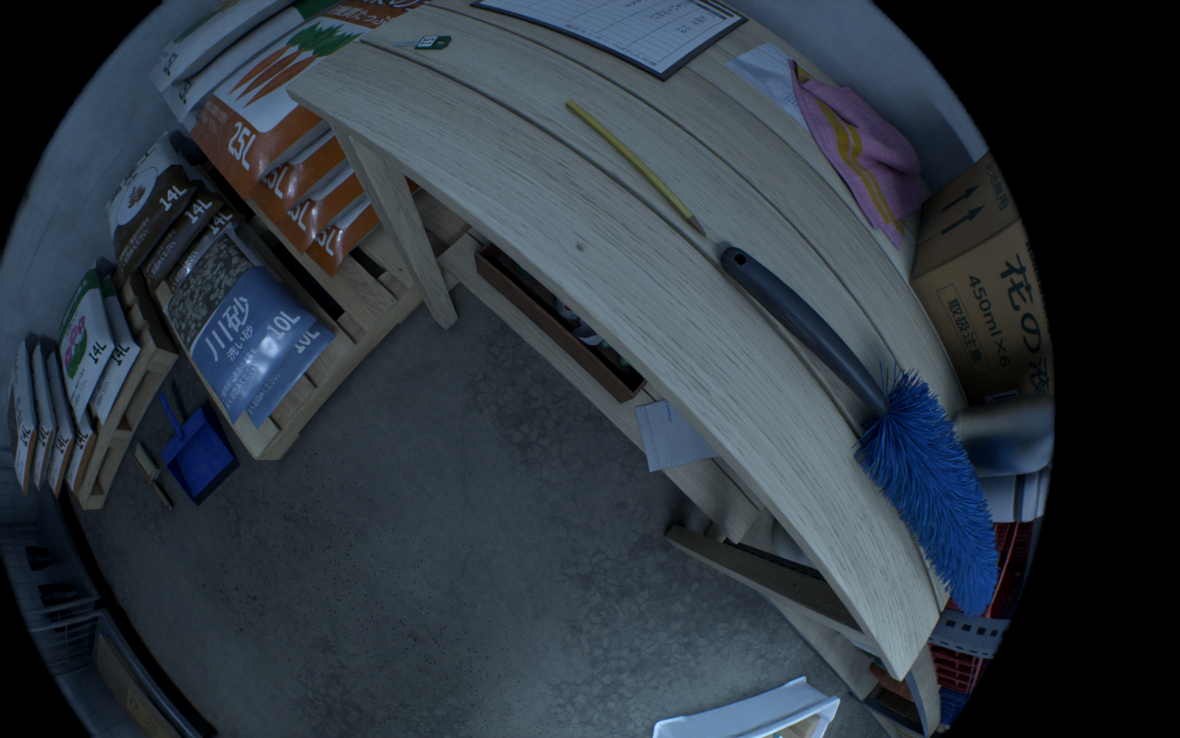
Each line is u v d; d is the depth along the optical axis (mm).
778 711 815
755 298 238
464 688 954
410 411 1034
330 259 874
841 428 237
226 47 478
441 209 961
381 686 947
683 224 250
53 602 629
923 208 263
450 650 967
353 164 407
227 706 907
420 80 263
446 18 276
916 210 264
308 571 982
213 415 1004
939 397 242
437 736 931
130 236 630
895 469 197
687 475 808
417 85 262
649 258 246
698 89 268
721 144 260
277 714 917
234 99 461
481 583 990
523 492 1017
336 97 261
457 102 259
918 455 186
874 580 224
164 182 642
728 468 811
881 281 252
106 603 918
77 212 592
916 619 218
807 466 233
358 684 946
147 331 918
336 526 998
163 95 564
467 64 266
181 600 950
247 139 467
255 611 961
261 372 759
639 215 250
